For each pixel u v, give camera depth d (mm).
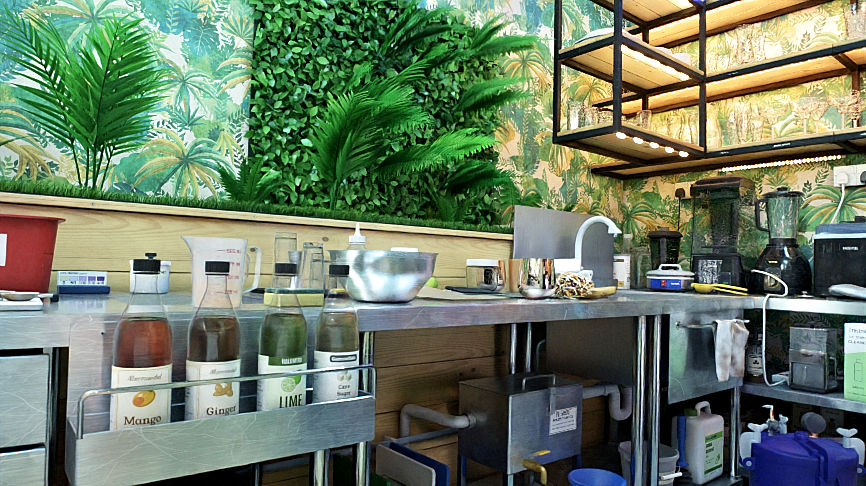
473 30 2556
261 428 836
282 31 1994
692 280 2520
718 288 2343
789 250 2372
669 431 2658
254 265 1601
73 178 1613
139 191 1722
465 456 1736
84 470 693
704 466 2051
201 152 1839
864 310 1882
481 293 1670
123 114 1479
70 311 814
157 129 1756
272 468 1570
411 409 1841
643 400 1717
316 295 1062
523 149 2797
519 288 1545
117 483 716
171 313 862
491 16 2672
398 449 1754
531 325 2195
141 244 1419
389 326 1111
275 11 1951
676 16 2736
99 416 792
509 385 1738
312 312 1008
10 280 984
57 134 1590
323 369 899
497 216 2608
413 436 1882
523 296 1638
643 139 2301
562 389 1749
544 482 1576
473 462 2112
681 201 3048
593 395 1984
